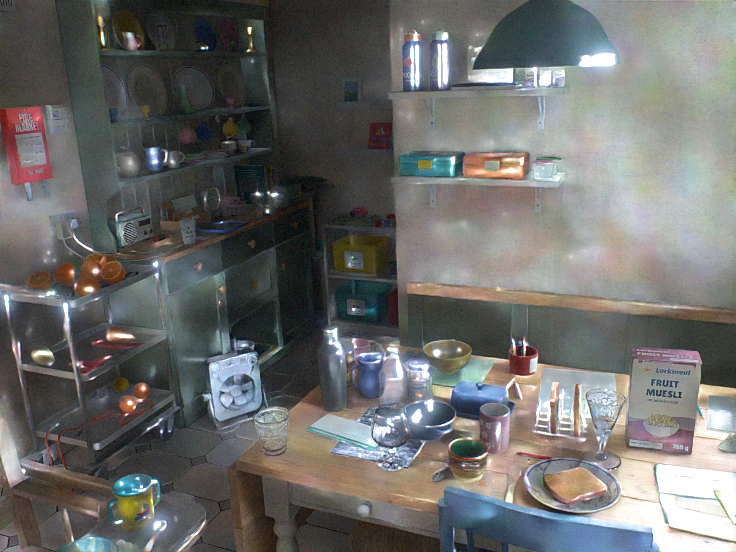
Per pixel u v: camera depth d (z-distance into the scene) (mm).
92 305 3274
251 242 3708
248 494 1746
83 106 3036
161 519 1423
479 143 2385
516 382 2028
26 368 2843
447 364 2044
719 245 2177
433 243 2556
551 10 1409
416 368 1891
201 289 3376
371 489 1539
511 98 2300
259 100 4224
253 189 4160
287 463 1652
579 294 2395
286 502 1706
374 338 4404
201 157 3671
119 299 3278
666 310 2258
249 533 1766
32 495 1574
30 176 2843
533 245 2411
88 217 3208
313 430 1789
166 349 3191
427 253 2577
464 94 2169
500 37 1448
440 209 2508
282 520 1739
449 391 1988
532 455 1634
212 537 2560
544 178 2193
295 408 1923
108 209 3299
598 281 2357
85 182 3156
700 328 2247
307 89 4545
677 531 1361
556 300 2393
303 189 4474
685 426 1606
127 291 3243
